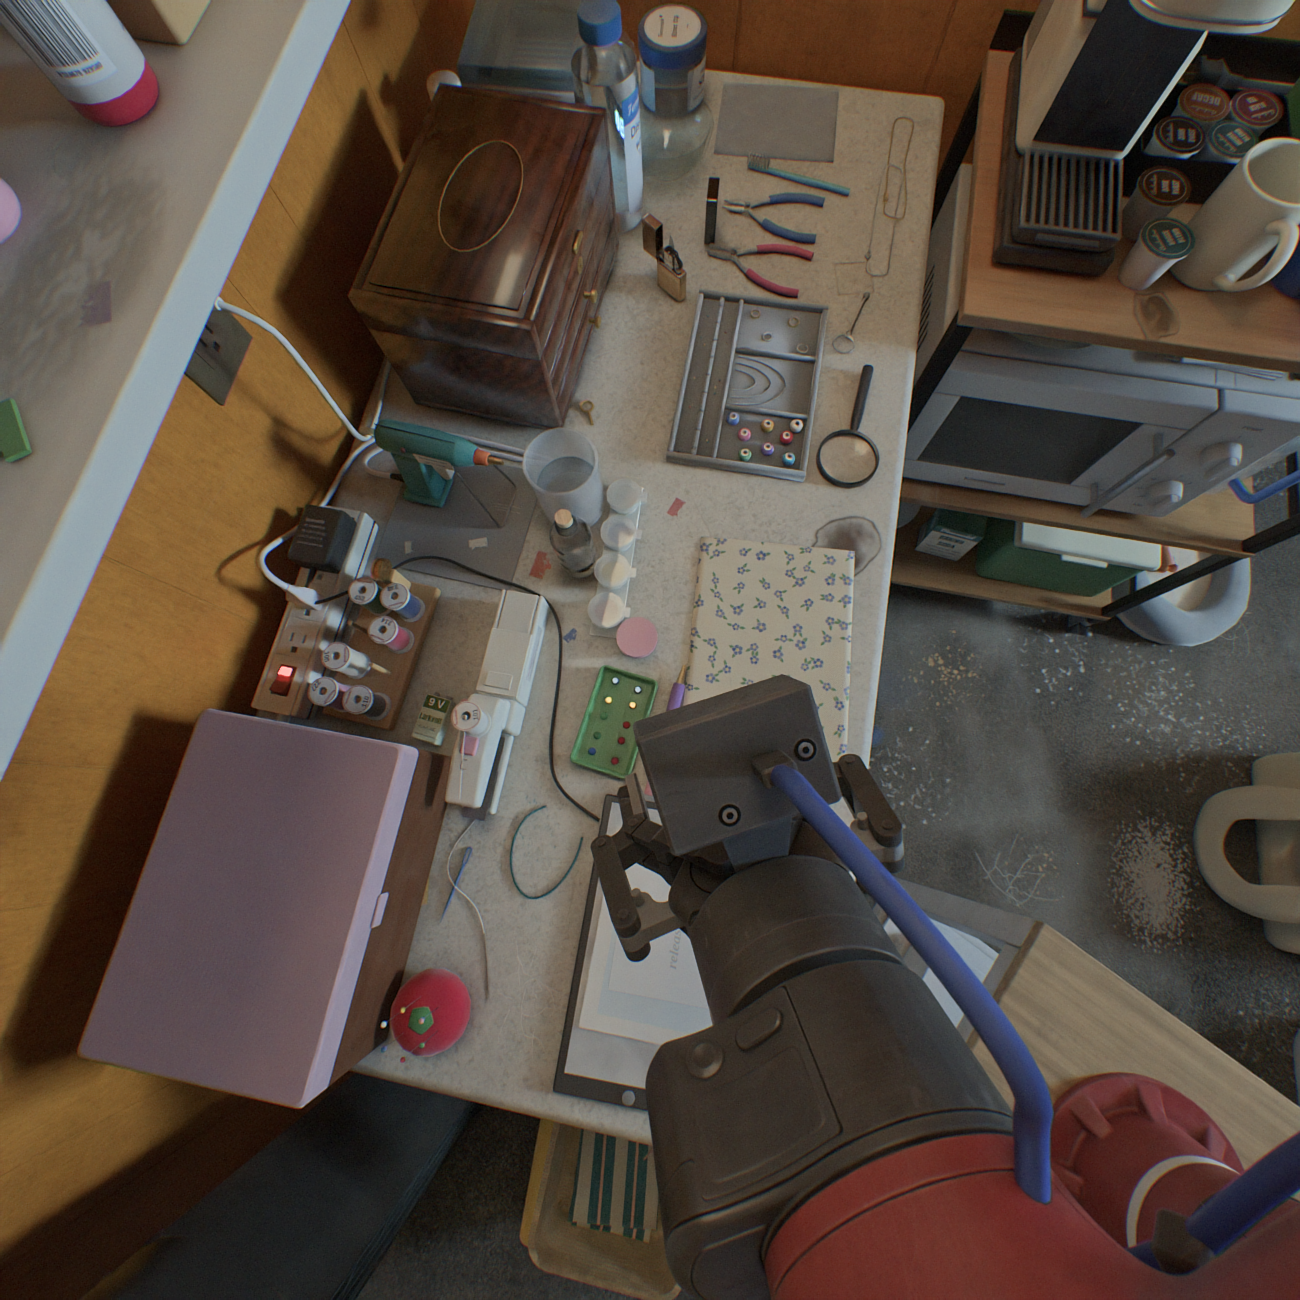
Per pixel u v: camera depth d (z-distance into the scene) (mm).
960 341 669
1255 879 1233
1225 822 1189
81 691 447
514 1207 1128
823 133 772
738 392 680
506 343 549
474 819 579
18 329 227
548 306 553
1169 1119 622
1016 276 643
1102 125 598
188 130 250
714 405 676
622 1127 514
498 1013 538
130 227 237
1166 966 1198
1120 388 728
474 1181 1139
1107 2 515
